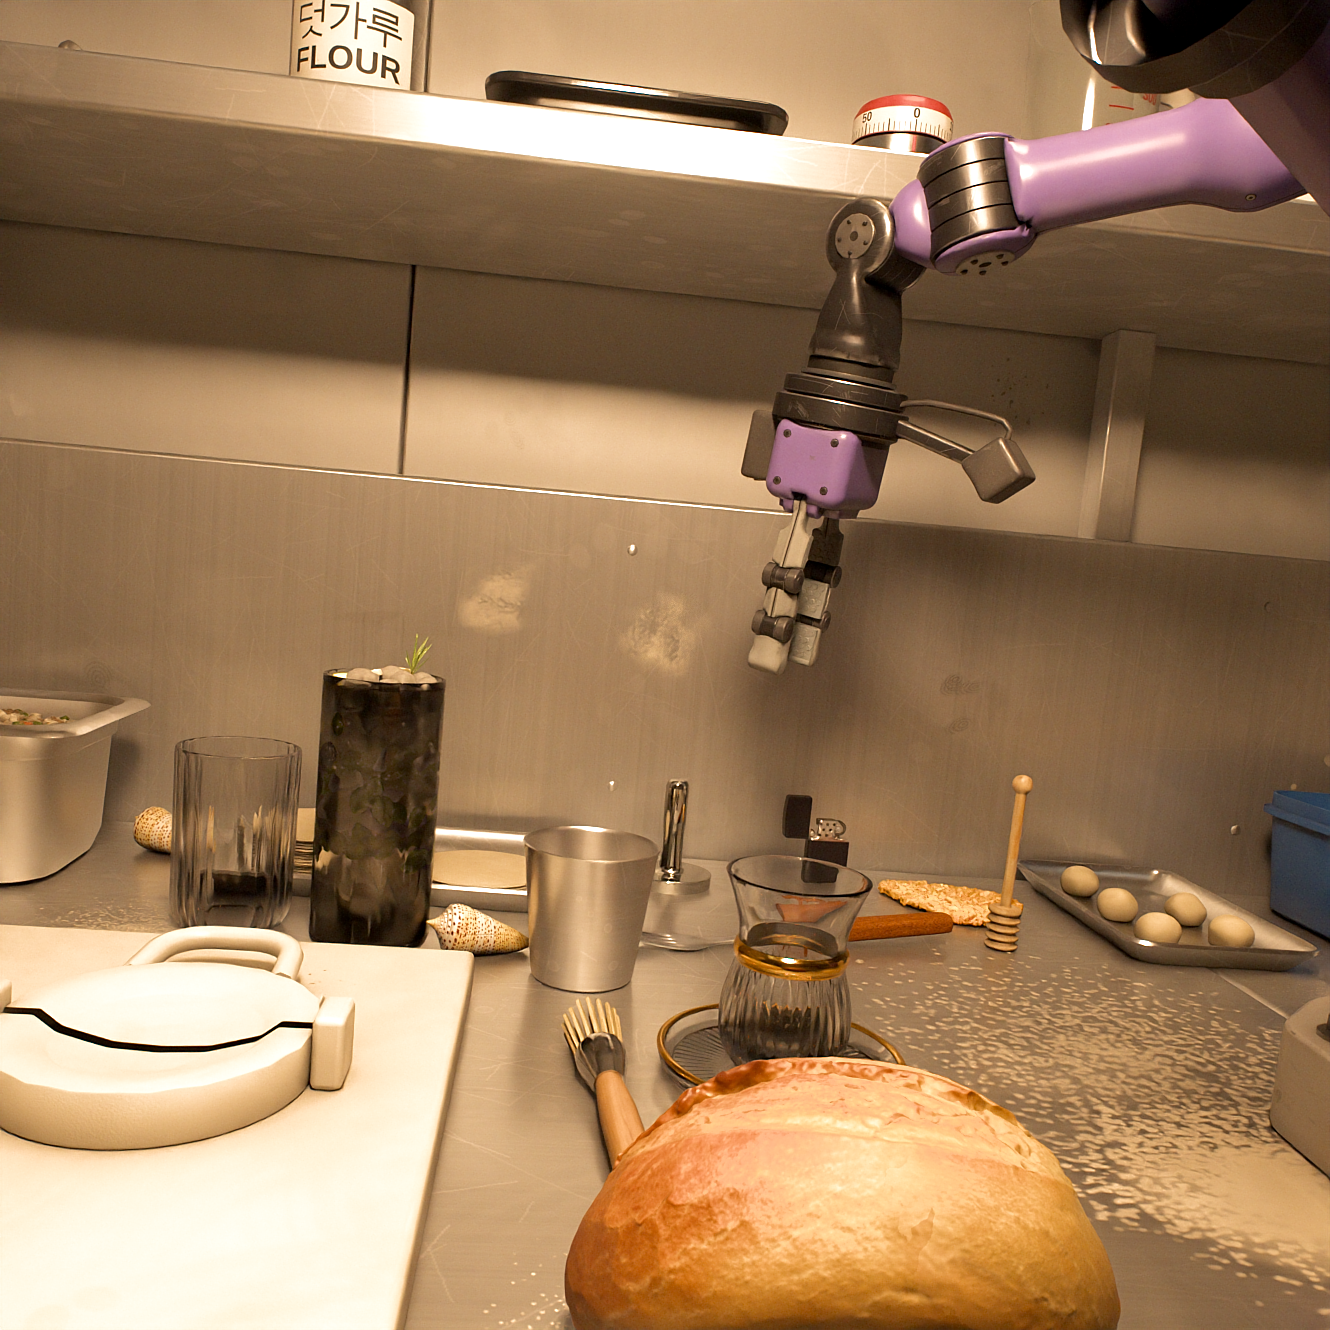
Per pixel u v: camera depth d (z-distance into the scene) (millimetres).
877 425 572
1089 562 887
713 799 886
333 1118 398
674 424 911
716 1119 314
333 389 887
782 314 907
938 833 903
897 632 882
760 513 863
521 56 870
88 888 684
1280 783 921
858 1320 278
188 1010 449
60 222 837
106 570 830
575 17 869
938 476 933
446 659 857
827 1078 324
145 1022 439
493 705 864
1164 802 915
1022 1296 283
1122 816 914
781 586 596
